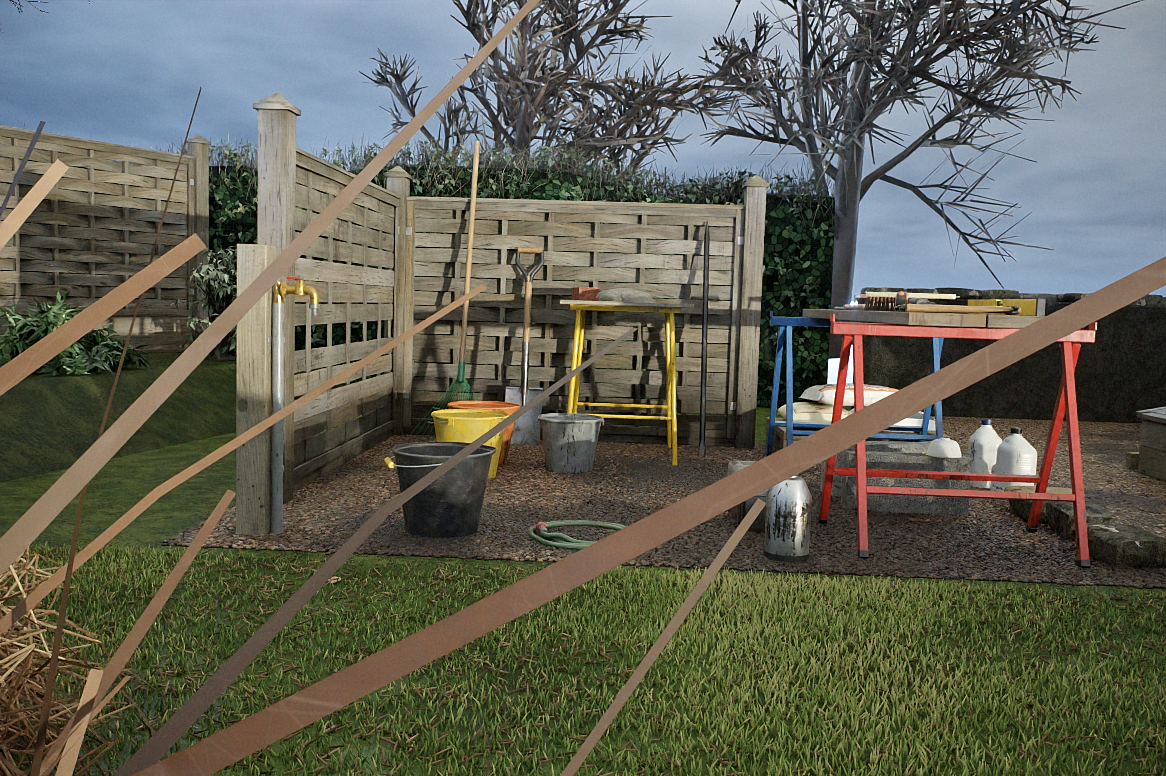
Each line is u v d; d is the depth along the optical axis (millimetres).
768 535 2977
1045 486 3374
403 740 1678
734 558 2961
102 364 5074
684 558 2945
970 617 2415
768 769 1596
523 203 5258
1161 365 7199
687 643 2196
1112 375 7220
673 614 2378
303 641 2150
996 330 3160
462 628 108
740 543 3158
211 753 112
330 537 3068
